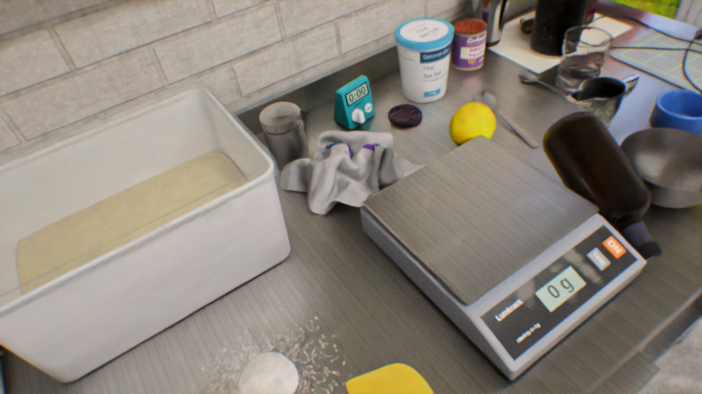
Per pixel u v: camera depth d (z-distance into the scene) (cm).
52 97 69.2
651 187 63.9
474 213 61.9
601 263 57.3
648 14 109.1
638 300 58.2
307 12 85.2
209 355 59.1
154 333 61.7
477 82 96.5
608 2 115.5
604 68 95.2
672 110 82.4
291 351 58.3
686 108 81.1
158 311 59.7
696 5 197.3
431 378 54.0
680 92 80.0
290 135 77.1
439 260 57.1
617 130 81.2
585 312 54.5
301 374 56.0
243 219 58.9
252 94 88.0
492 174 66.8
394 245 62.0
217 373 57.3
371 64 98.3
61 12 64.1
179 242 55.0
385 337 58.3
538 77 95.4
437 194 65.1
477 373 53.9
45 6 62.7
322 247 69.7
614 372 56.0
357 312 61.2
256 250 63.7
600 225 60.3
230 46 80.4
